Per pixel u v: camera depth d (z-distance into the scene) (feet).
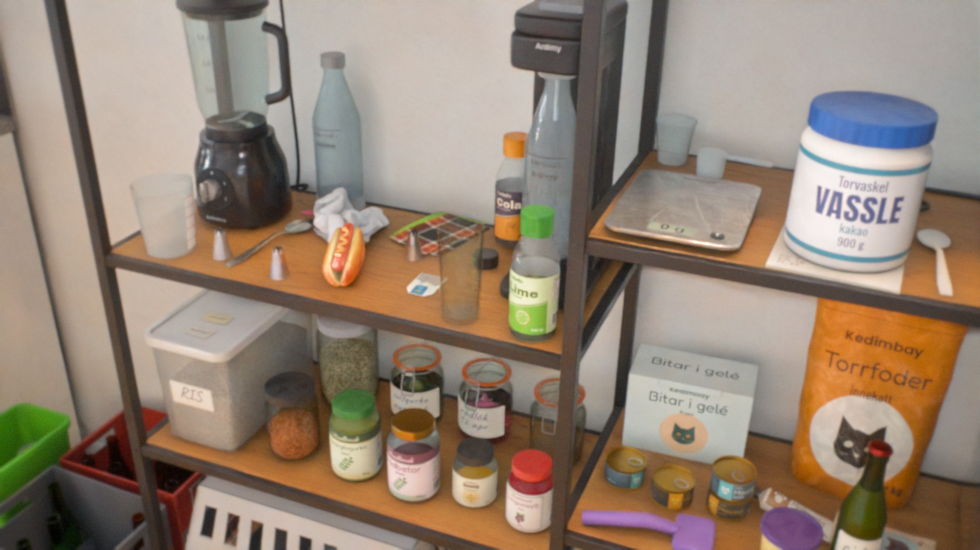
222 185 5.061
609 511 4.552
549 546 4.603
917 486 4.910
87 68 6.088
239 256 4.907
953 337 4.324
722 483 4.562
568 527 4.583
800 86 4.474
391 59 5.232
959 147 4.326
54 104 6.332
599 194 4.532
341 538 5.386
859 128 3.337
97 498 6.444
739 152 4.720
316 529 5.437
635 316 5.245
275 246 5.051
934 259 3.716
